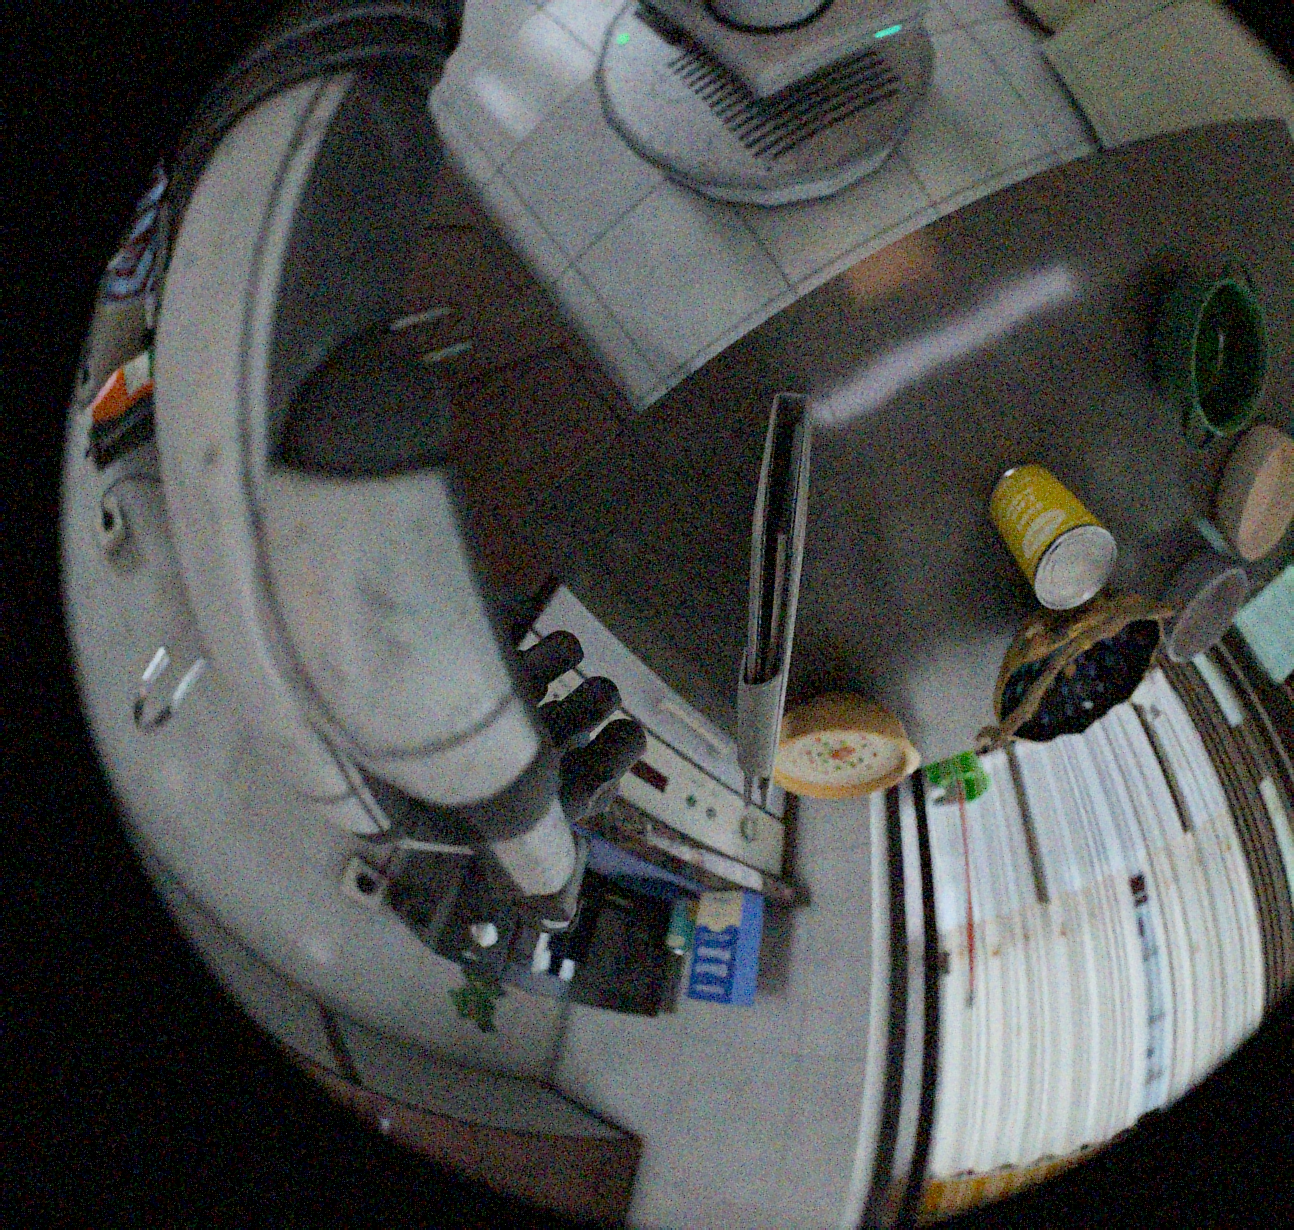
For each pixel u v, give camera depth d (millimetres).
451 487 51
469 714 51
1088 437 309
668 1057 369
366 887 346
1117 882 818
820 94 478
